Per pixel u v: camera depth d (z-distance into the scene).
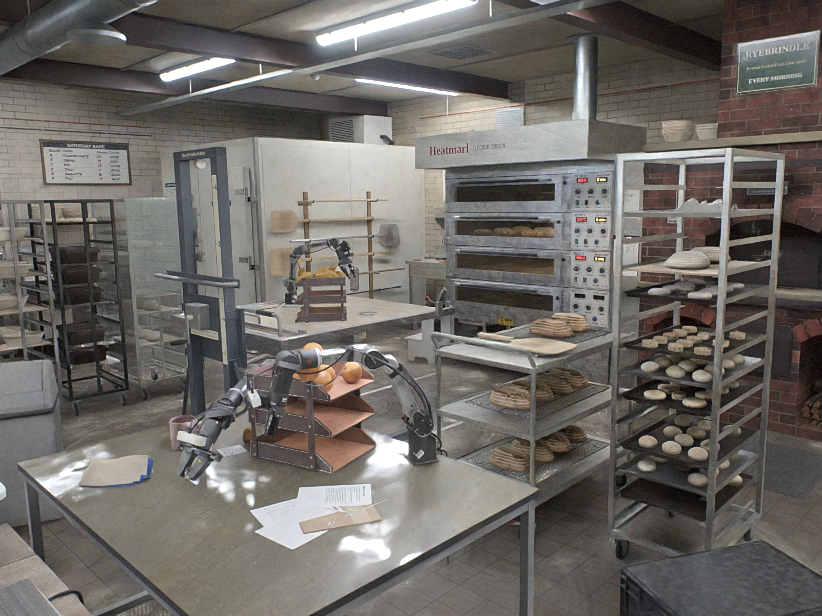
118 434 4.938
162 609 2.797
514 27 5.310
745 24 4.583
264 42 5.517
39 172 7.620
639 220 5.261
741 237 5.019
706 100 6.331
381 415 5.270
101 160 8.077
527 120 7.734
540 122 7.617
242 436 2.424
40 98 7.556
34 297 7.705
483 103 8.139
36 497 2.224
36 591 1.091
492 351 3.411
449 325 7.072
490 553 3.194
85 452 2.293
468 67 6.895
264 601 1.419
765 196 4.607
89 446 2.349
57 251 5.150
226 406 2.126
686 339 2.959
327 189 7.815
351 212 8.107
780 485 3.859
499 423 3.284
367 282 8.400
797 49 4.382
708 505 2.746
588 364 5.752
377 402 5.611
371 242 8.360
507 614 2.724
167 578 1.513
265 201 7.234
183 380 6.040
